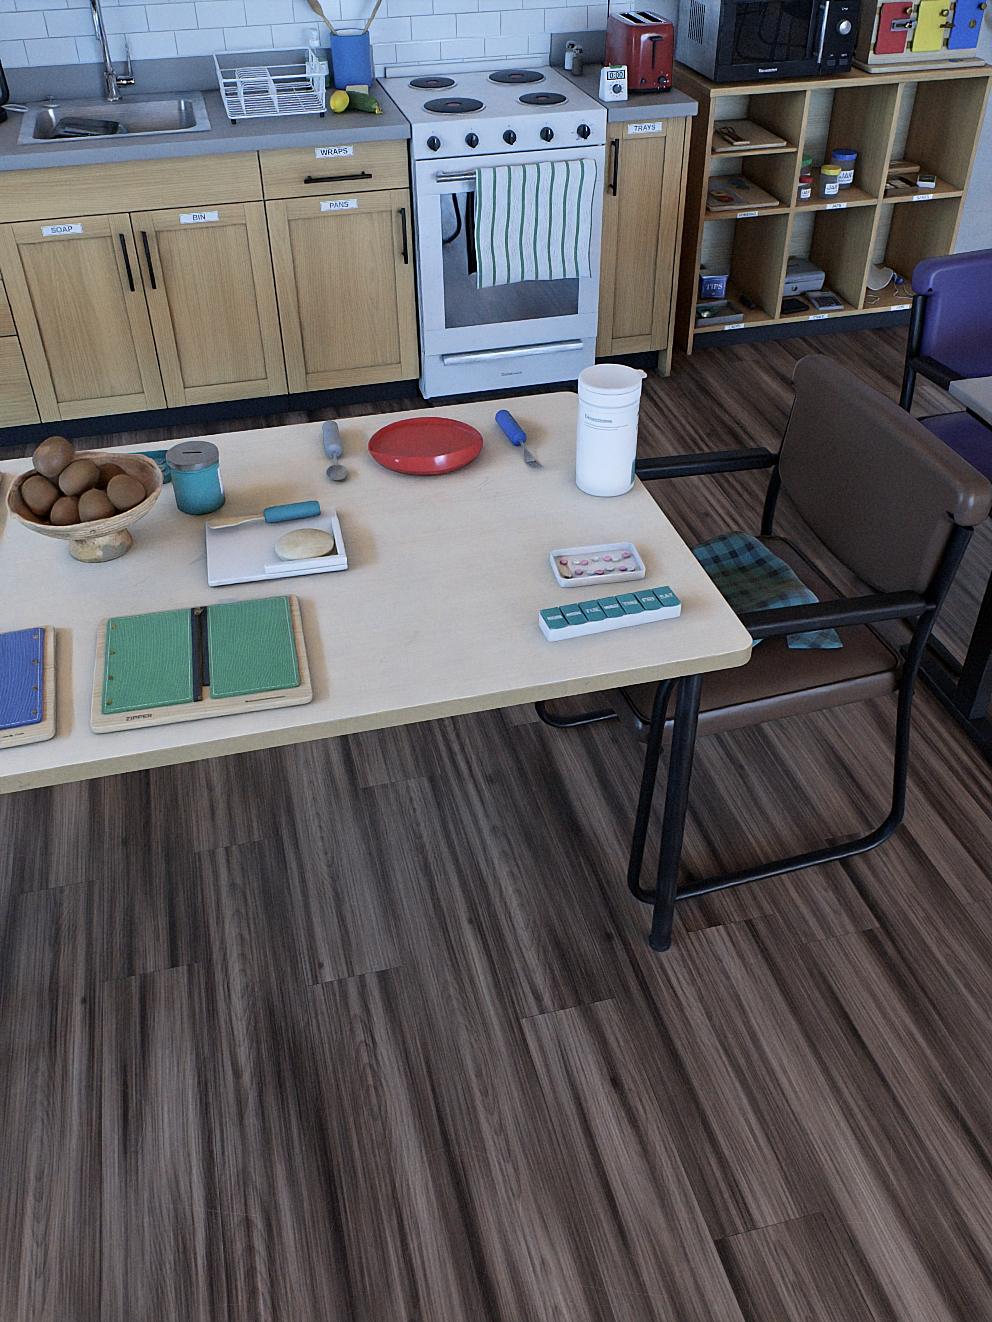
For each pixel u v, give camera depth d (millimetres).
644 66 3640
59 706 1650
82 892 2350
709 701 2085
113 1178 1882
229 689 1647
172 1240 1803
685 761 1922
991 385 2465
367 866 2395
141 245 3500
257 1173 1886
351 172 3523
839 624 1971
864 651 2178
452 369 3934
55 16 3590
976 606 3078
